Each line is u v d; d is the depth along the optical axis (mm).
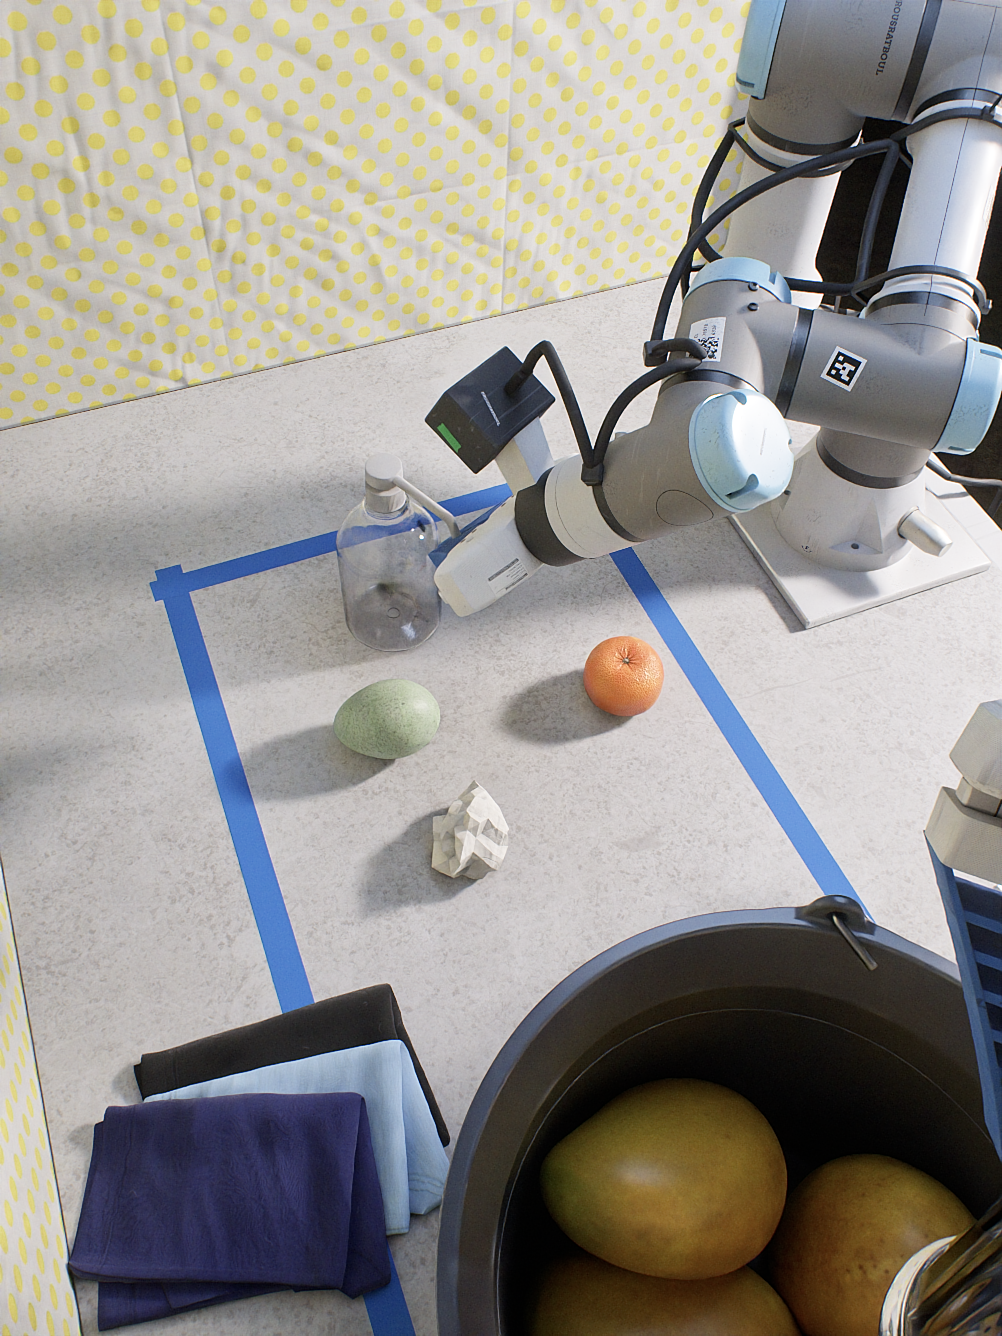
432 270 1111
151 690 900
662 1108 596
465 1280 472
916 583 977
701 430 600
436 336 1163
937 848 263
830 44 680
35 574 964
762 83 708
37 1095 711
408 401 1105
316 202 1008
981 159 662
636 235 1175
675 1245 547
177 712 889
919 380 631
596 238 1158
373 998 747
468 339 1161
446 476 1048
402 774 863
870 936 557
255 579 969
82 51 844
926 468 1079
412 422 1088
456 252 1106
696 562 997
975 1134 574
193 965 772
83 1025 746
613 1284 589
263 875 811
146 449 1054
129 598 952
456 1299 461
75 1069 730
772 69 698
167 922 789
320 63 917
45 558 974
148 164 926
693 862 829
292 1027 735
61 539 987
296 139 958
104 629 933
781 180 708
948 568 988
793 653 943
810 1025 605
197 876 809
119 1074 729
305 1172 679
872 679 930
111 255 973
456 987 769
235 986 764
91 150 901
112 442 1058
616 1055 597
